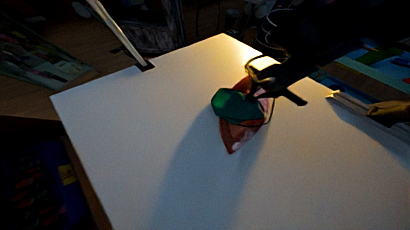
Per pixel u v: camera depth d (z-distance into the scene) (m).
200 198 0.240
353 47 0.133
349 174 0.271
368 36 0.110
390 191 0.257
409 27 0.097
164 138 0.299
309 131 0.322
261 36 1.046
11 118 0.338
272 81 0.140
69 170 0.353
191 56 0.464
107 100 0.350
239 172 0.266
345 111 0.358
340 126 0.332
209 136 0.305
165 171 0.262
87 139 0.292
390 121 0.303
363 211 0.238
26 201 0.287
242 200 0.241
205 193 0.245
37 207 0.297
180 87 0.384
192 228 0.218
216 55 0.472
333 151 0.297
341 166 0.280
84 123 0.312
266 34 0.990
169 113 0.335
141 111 0.335
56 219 0.295
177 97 0.364
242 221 0.225
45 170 0.360
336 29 0.119
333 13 0.111
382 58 0.676
